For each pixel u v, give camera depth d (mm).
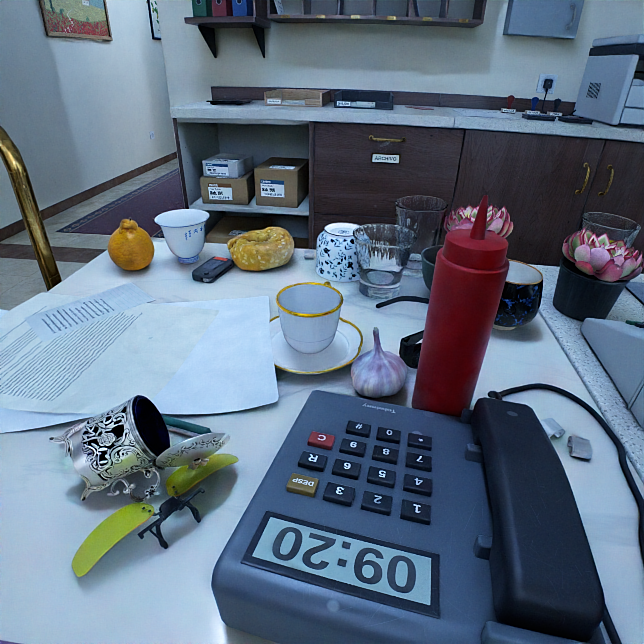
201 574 261
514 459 243
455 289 303
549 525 202
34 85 2867
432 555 220
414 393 386
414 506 249
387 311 553
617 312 566
